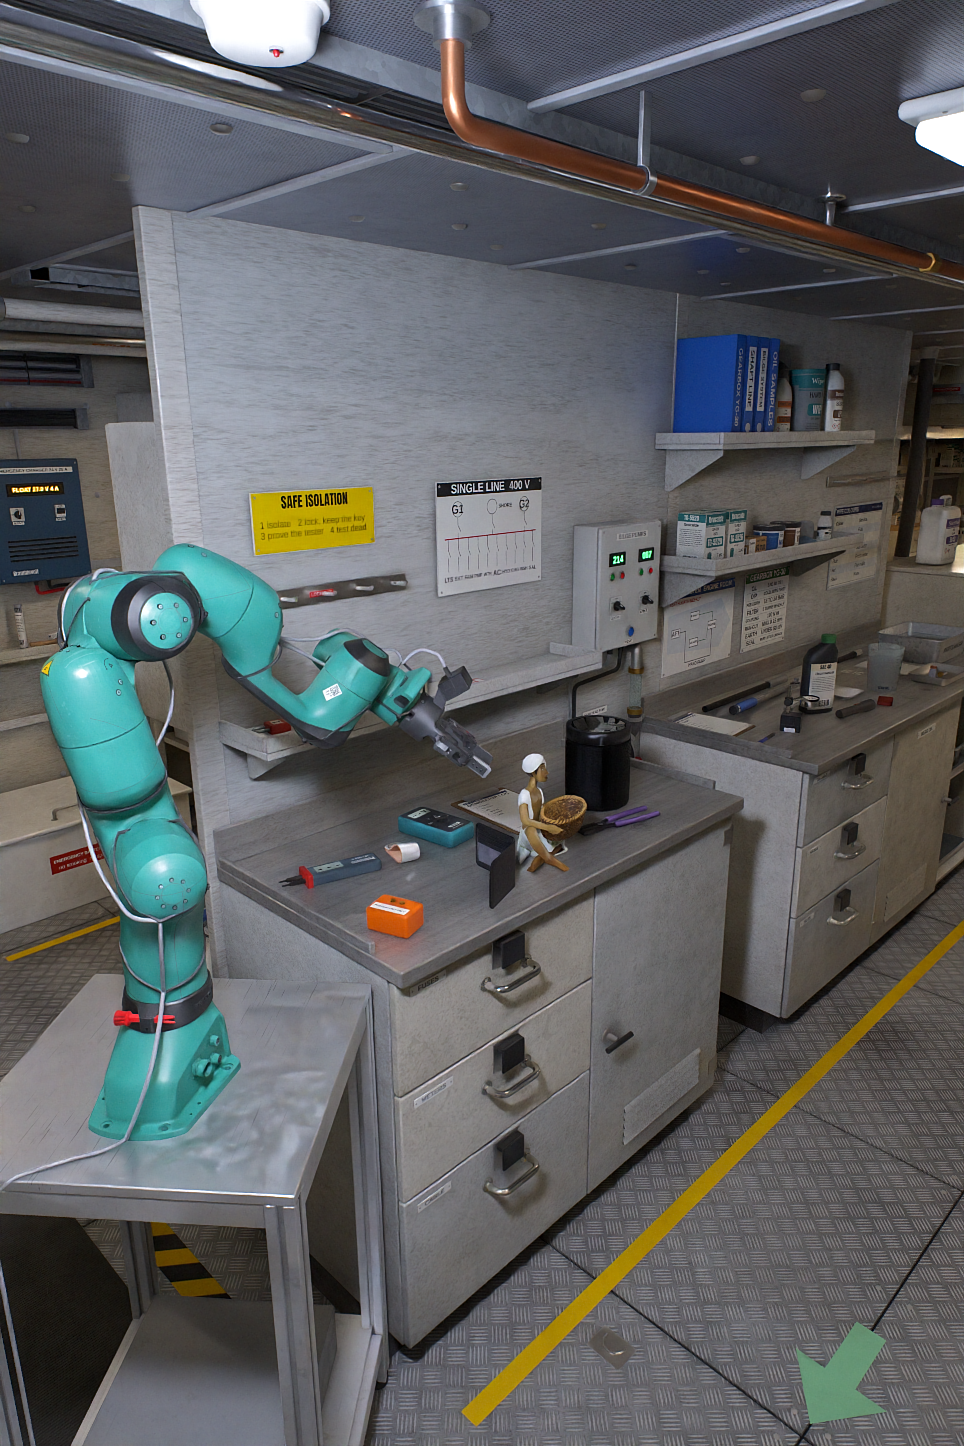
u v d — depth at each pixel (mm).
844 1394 1792
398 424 2042
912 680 3371
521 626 2453
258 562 1866
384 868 1908
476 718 2401
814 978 2876
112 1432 1483
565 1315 1953
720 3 853
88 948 3365
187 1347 1618
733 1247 2113
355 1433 1589
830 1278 2035
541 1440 1715
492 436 2246
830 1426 1736
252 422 1797
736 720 2927
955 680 3352
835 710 3021
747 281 2446
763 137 1243
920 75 1033
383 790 2194
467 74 1014
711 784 2306
